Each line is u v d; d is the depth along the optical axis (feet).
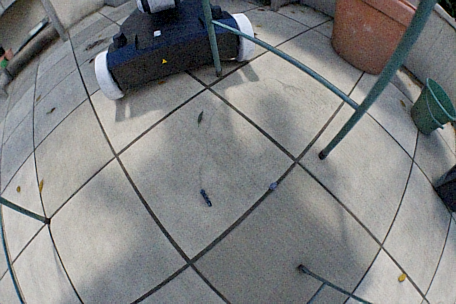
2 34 2.351
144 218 1.536
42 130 2.144
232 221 1.509
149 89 2.280
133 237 1.451
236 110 2.046
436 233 1.083
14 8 2.184
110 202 1.606
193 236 1.460
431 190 1.364
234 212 1.544
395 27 1.362
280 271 1.271
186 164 1.772
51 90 2.627
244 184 1.655
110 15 4.150
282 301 1.138
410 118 1.915
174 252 1.394
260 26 2.965
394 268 1.069
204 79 2.303
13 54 2.755
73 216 1.523
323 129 1.887
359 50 2.091
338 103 2.054
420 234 1.156
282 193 1.590
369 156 1.689
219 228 1.486
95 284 1.200
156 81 2.344
